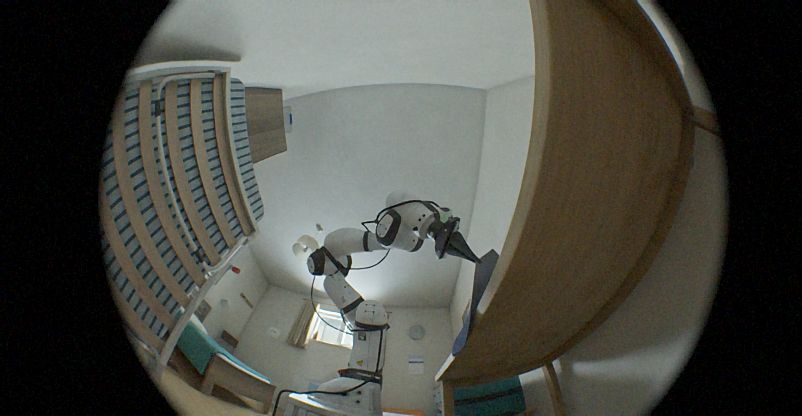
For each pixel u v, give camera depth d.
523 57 0.590
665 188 0.123
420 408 1.481
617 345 0.209
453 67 0.989
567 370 0.388
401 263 2.682
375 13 0.361
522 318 0.256
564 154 0.126
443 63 0.923
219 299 1.664
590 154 0.122
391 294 3.068
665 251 0.141
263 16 0.194
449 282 2.888
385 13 0.367
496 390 0.540
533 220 0.157
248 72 0.523
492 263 0.386
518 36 0.411
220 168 0.428
